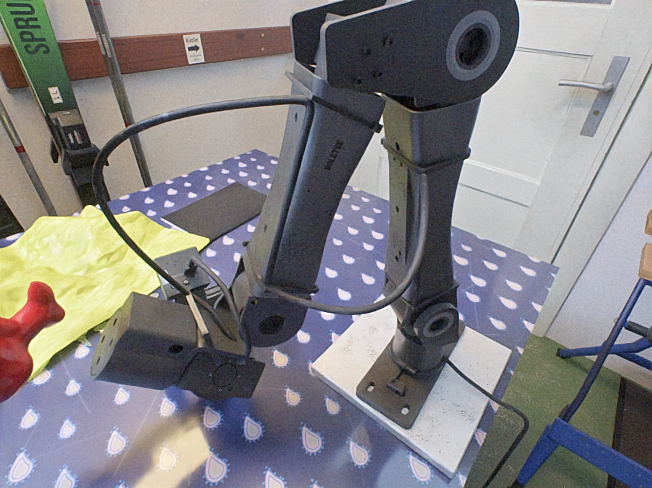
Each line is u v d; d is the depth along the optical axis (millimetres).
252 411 425
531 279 637
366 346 489
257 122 1501
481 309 573
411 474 376
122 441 393
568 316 1432
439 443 388
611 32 971
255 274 278
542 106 1159
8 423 405
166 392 441
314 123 217
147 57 1060
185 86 1209
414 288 331
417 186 279
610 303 1307
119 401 430
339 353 478
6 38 842
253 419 417
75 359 474
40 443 389
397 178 300
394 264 364
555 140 1173
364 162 1733
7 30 754
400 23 190
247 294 305
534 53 1112
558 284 1380
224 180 911
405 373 450
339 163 236
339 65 192
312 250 272
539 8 1049
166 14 1078
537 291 612
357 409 432
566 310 1427
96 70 977
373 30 187
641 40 940
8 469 367
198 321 306
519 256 691
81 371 460
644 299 1229
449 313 369
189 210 777
